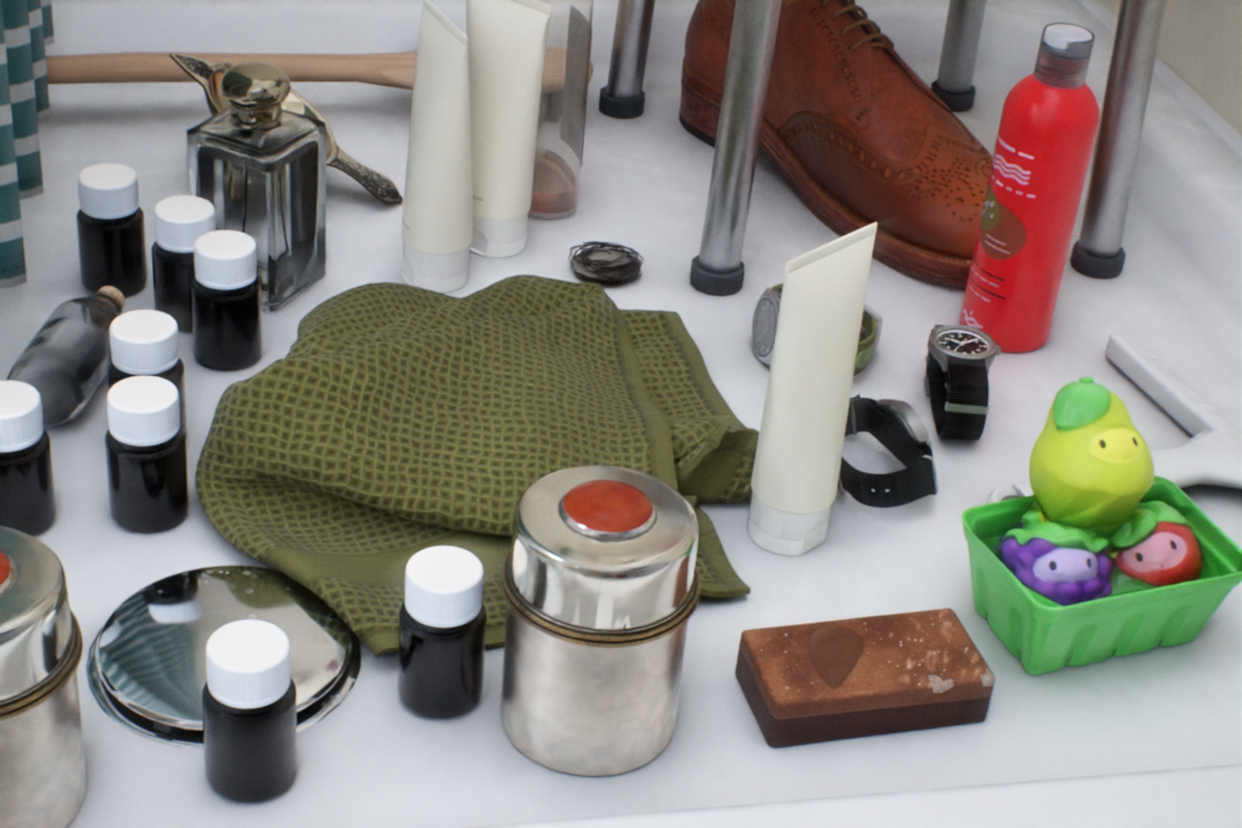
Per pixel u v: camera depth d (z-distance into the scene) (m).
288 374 0.891
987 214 1.073
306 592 0.855
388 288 1.031
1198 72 1.312
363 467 0.888
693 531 0.754
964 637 0.841
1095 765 0.816
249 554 0.874
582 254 1.138
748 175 1.098
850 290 0.866
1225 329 1.140
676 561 0.741
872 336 1.053
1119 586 0.860
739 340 1.089
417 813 0.760
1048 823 0.720
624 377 1.013
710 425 0.962
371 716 0.806
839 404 0.887
